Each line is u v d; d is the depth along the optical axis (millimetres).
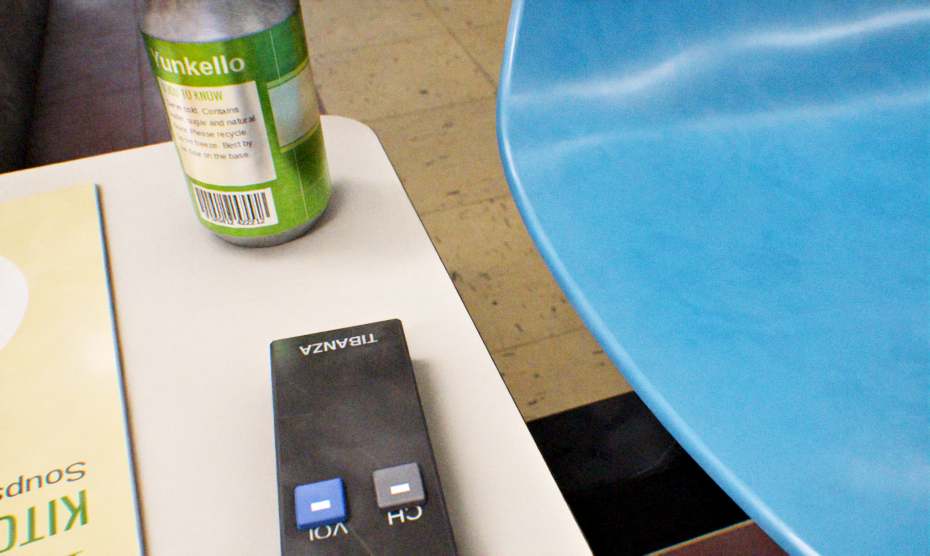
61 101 1560
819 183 453
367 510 255
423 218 1212
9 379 332
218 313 364
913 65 512
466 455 298
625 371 321
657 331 338
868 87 504
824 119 489
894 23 516
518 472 291
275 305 367
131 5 1929
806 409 302
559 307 1048
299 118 367
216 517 282
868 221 428
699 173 443
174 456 304
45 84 1620
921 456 282
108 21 1859
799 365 326
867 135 483
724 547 778
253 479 294
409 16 1802
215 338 352
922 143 479
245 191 371
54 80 1633
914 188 451
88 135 1453
